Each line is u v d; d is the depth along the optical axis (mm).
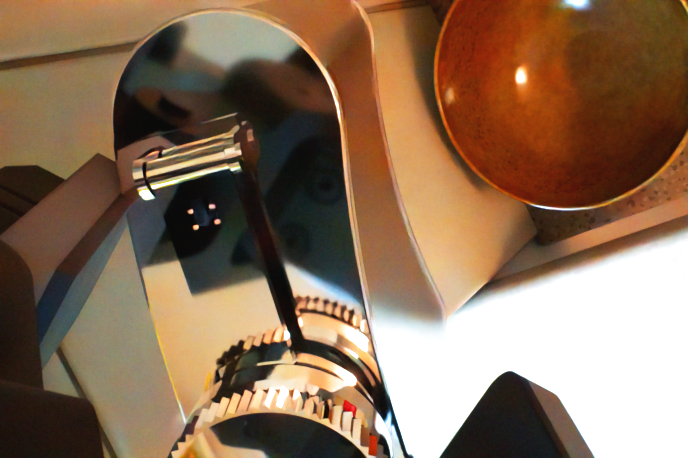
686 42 363
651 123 390
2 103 222
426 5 445
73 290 71
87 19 256
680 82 374
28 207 82
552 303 373
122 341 226
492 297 389
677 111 372
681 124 361
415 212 366
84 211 78
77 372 214
